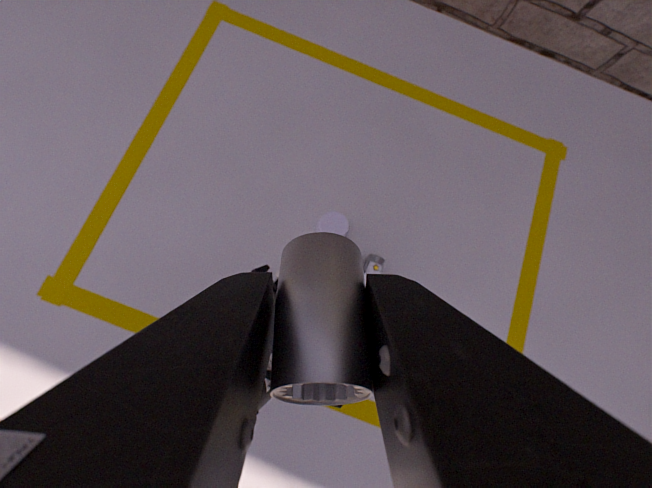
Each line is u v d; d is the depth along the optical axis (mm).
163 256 403
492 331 428
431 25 526
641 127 527
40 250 389
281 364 74
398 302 77
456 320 69
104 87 443
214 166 435
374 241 437
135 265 397
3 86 428
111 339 377
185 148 436
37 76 436
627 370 436
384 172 460
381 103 484
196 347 59
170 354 57
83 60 448
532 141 498
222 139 445
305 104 470
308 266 87
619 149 513
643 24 635
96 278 389
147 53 460
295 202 437
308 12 505
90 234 399
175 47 467
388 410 62
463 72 512
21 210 397
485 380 52
